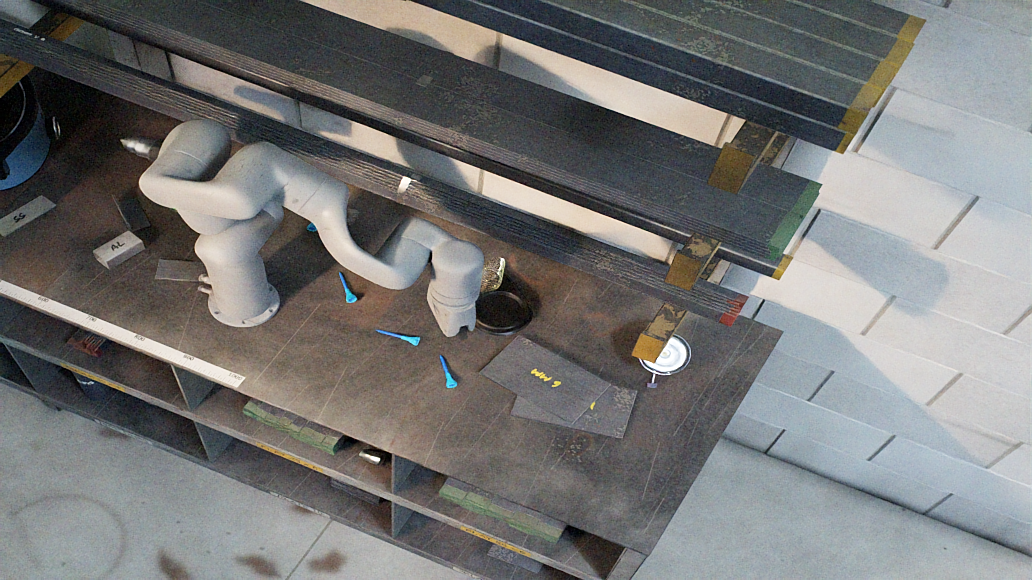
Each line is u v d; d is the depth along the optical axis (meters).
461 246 2.086
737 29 1.646
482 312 2.614
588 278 2.686
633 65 1.689
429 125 1.984
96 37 2.919
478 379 2.549
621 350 2.605
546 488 2.442
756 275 2.696
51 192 2.701
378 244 2.692
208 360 2.528
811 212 2.426
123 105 2.829
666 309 2.227
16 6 2.940
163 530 3.235
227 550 3.220
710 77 1.648
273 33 2.045
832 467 3.361
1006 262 2.324
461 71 2.032
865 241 2.438
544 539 2.758
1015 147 2.059
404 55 2.041
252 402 2.813
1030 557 3.365
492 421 2.505
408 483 2.803
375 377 2.535
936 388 2.805
